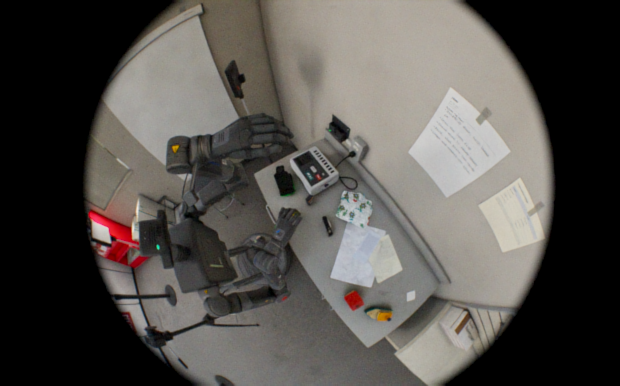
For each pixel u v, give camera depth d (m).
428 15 0.107
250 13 0.518
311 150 0.795
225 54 0.734
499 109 0.117
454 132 0.264
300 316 1.104
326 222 0.658
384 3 0.152
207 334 0.833
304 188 0.800
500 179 0.176
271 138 0.247
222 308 0.325
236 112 1.277
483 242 0.261
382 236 0.672
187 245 0.379
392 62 0.299
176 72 0.530
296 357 0.834
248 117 0.250
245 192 1.740
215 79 0.821
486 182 0.222
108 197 0.487
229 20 0.485
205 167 0.284
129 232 0.894
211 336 0.831
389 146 0.531
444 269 0.487
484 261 0.256
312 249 0.656
